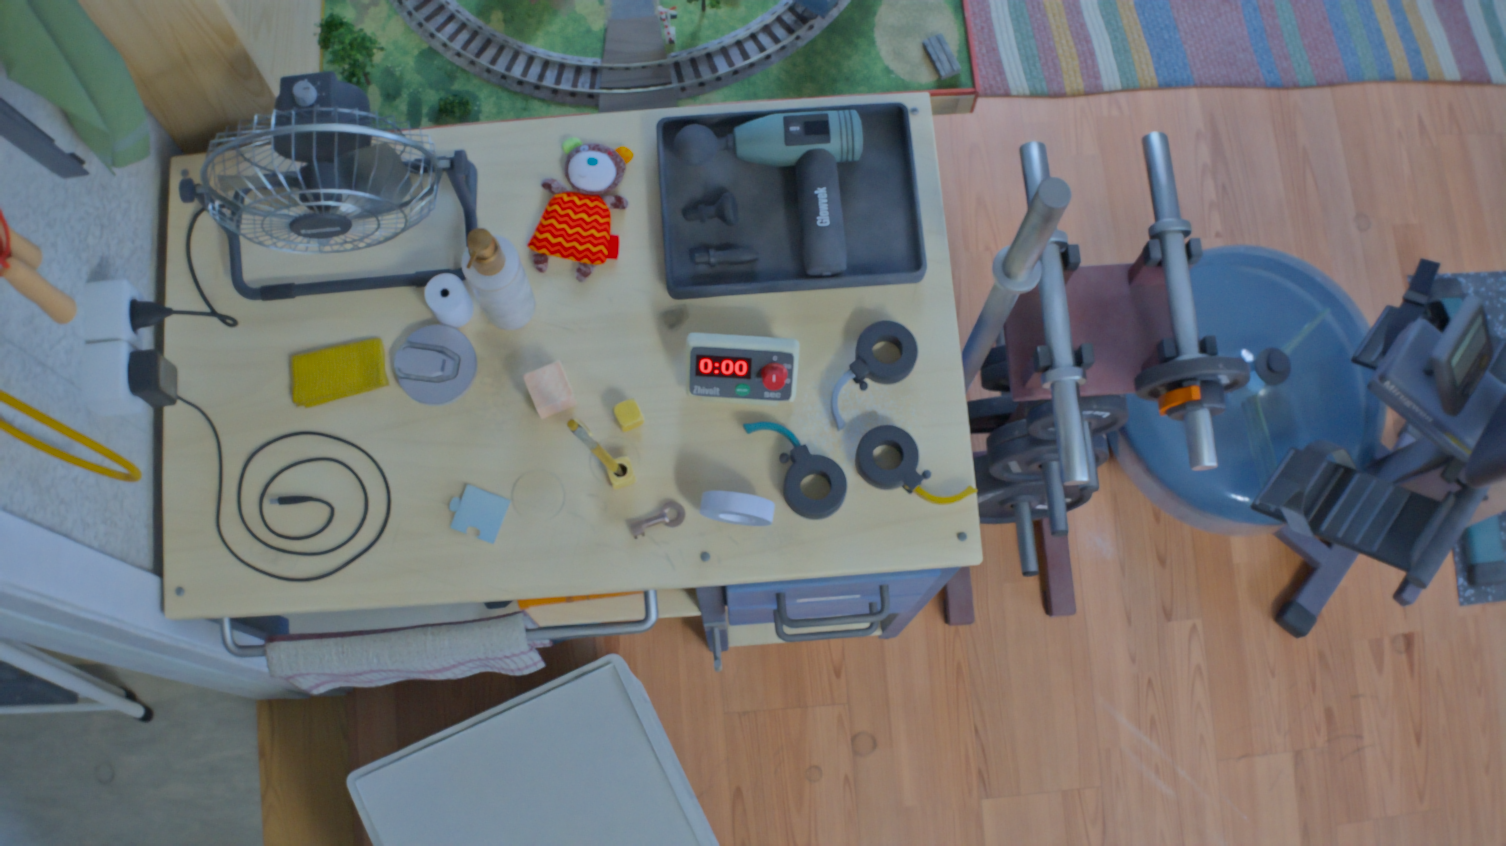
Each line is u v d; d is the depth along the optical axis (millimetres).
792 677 2508
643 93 1868
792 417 1672
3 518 1257
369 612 2002
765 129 1678
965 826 2459
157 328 1726
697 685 2504
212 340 1686
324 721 2483
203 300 1689
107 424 1552
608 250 1701
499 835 2041
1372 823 2459
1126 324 1788
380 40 1893
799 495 1626
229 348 1684
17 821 2441
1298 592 2500
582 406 1673
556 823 2045
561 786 2056
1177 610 2534
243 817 2451
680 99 1878
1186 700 2503
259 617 1866
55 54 1262
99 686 2331
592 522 1647
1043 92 2717
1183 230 1699
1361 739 2489
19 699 2226
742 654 2515
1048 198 1357
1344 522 2127
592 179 1705
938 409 1675
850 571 1639
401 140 1489
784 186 1720
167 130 1771
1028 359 1779
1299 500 2119
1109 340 1784
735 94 1880
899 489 1656
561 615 2003
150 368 1502
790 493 1626
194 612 1623
